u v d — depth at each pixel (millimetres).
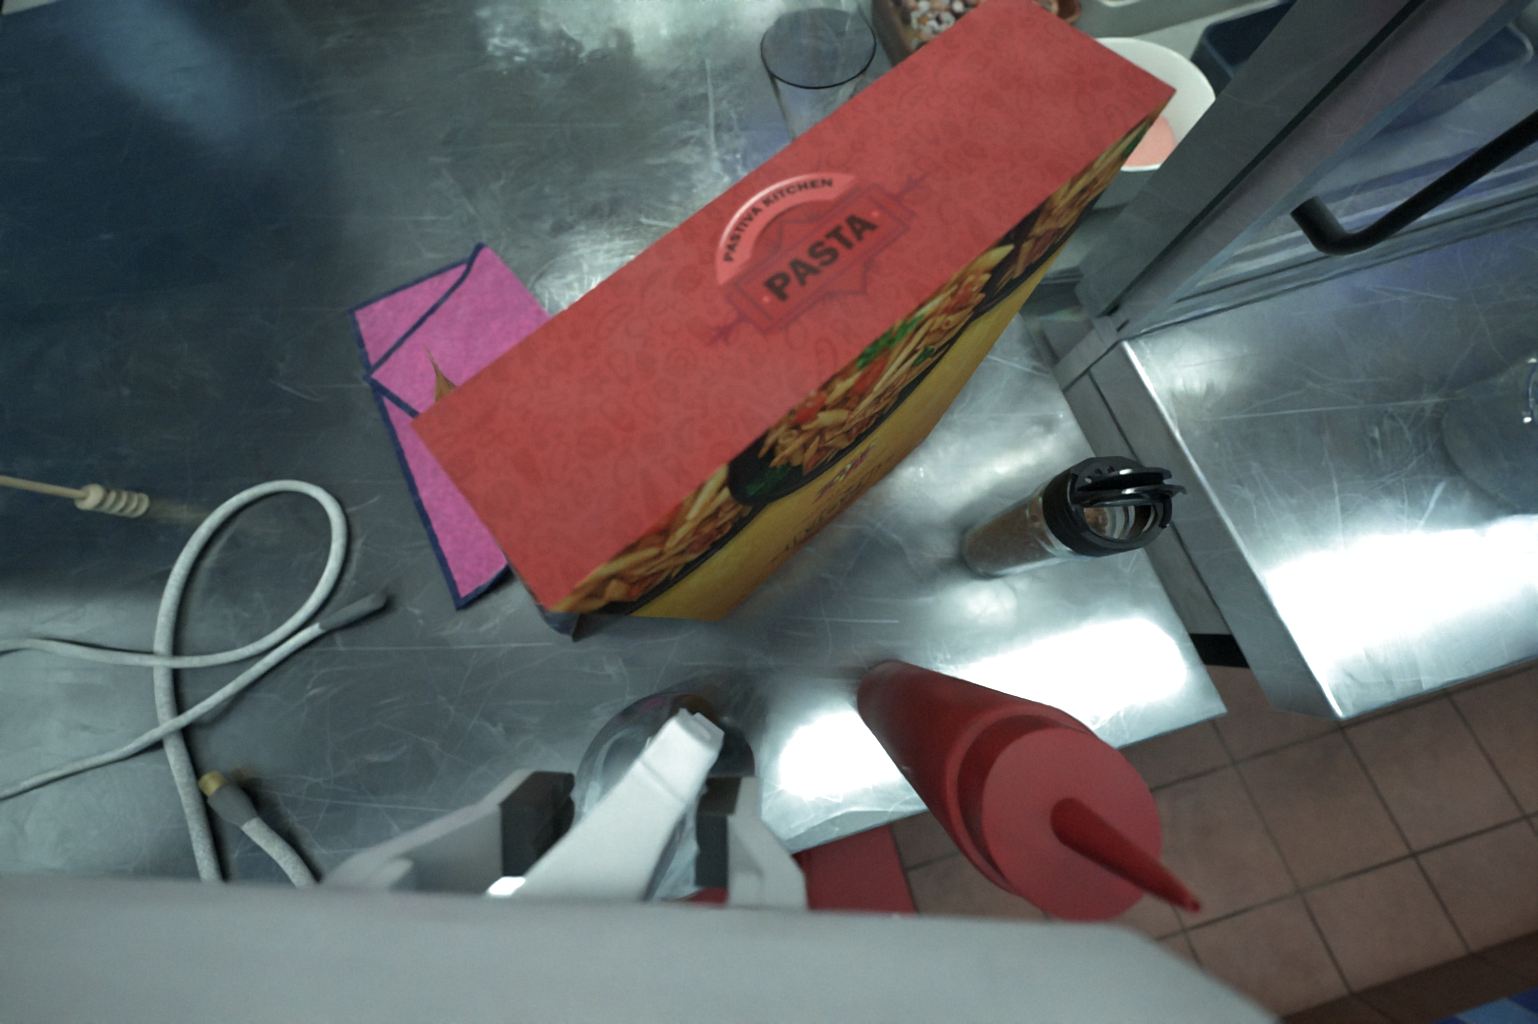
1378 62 153
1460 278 278
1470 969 917
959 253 102
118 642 311
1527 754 1025
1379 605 236
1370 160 391
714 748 92
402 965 53
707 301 102
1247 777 1041
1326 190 386
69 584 323
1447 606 234
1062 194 110
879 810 265
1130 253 257
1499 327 269
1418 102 355
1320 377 267
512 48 432
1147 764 1057
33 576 326
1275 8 381
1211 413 265
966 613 288
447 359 346
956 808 120
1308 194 385
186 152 420
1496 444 253
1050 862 104
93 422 354
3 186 421
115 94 443
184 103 435
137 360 366
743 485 112
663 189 382
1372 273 282
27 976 52
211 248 391
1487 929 954
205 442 345
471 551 311
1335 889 983
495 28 439
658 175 386
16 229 407
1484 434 255
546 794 101
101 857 279
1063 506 180
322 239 387
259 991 50
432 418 99
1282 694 248
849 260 103
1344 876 988
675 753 89
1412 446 255
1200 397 268
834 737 275
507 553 91
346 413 345
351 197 397
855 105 114
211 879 267
